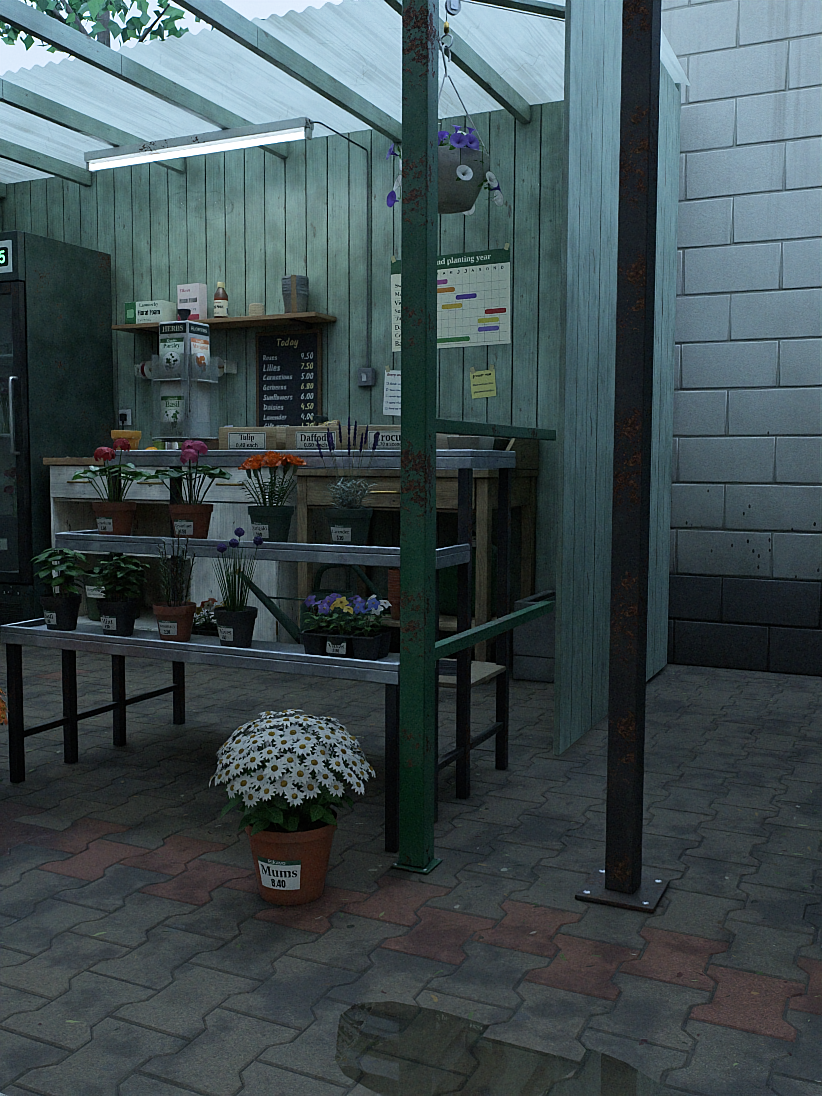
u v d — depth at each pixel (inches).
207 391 127.11
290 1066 59.89
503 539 115.75
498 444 172.43
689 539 177.53
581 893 83.12
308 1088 57.80
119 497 124.85
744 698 154.55
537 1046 62.04
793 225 166.88
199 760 121.12
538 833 97.70
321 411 198.85
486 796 108.61
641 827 84.10
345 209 194.07
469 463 104.15
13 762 112.03
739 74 168.70
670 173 162.92
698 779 114.58
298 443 114.80
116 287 218.50
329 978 70.11
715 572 176.06
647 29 77.50
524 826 99.58
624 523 81.03
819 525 168.44
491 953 73.85
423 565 86.29
